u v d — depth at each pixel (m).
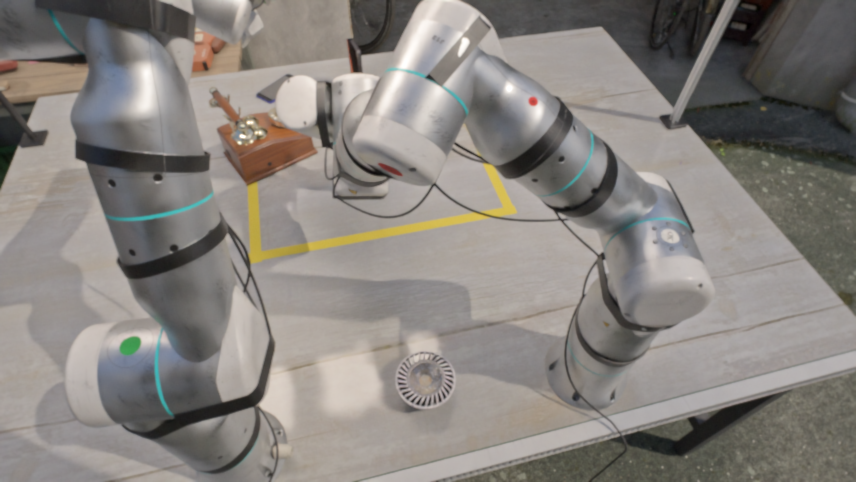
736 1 1.162
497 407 0.926
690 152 1.375
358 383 0.951
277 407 0.919
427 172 0.495
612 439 1.746
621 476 1.670
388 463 0.862
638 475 1.672
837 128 2.841
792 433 1.765
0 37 0.402
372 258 1.135
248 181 1.264
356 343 1.003
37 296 1.059
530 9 3.644
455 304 1.063
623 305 0.647
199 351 0.523
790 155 2.689
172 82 0.444
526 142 0.531
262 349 0.596
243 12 0.759
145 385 0.522
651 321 0.666
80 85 1.662
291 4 2.031
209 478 0.762
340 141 0.669
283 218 1.205
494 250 1.154
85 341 0.537
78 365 0.520
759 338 1.021
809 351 1.004
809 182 2.558
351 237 1.171
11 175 1.285
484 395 0.940
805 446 1.737
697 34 3.230
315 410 0.917
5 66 1.673
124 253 0.474
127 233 0.460
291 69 1.597
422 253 1.145
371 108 0.497
